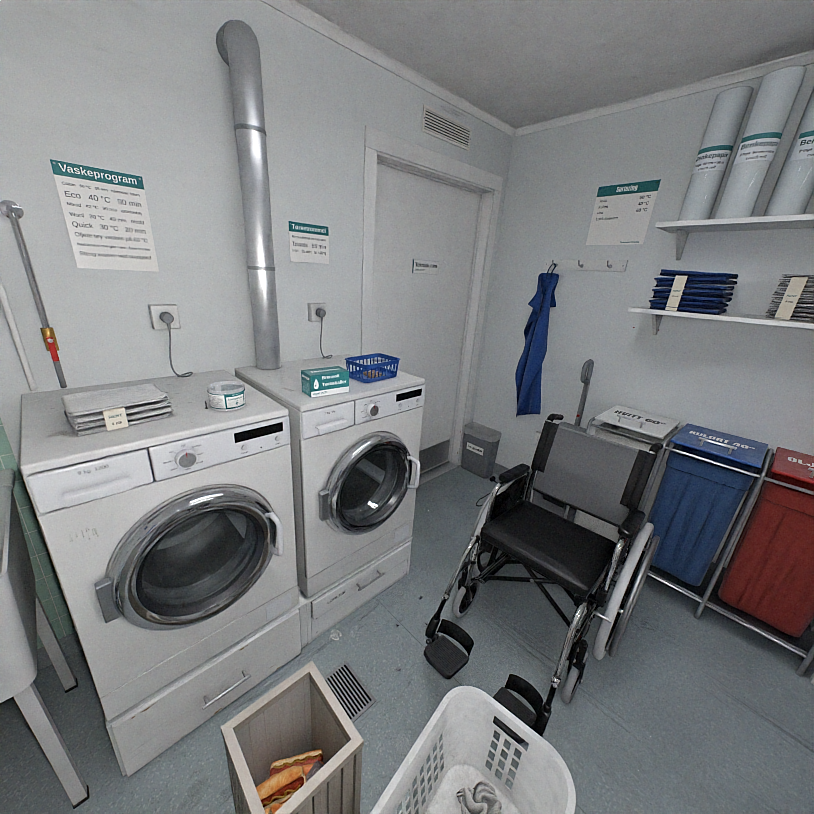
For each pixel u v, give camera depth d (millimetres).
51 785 1144
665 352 2020
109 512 909
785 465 1563
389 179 1945
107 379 1311
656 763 1274
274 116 1423
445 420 2956
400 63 1674
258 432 1110
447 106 1958
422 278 2318
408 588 1890
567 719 1378
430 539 2244
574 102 1955
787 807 1197
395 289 2195
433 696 1421
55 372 1214
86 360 1257
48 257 1127
